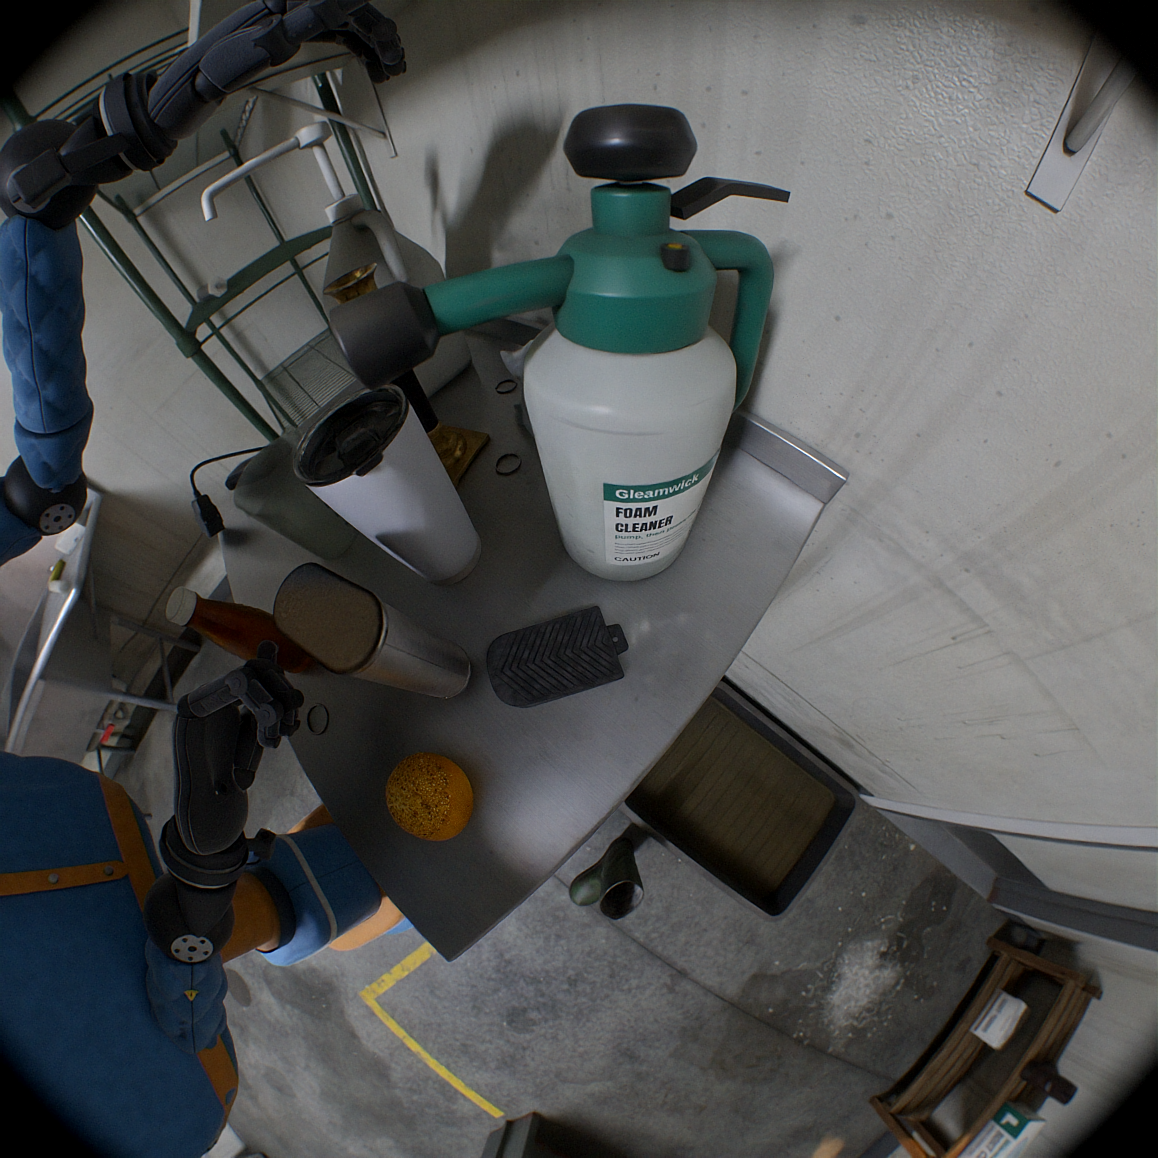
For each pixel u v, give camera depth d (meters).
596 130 0.065
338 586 0.163
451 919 0.204
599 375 0.143
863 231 0.137
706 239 0.118
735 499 0.339
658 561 0.281
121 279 0.385
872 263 0.151
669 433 0.153
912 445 0.227
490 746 0.264
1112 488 0.088
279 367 1.099
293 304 0.973
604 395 0.145
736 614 0.291
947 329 0.142
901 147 0.076
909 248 0.123
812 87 0.076
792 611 0.550
